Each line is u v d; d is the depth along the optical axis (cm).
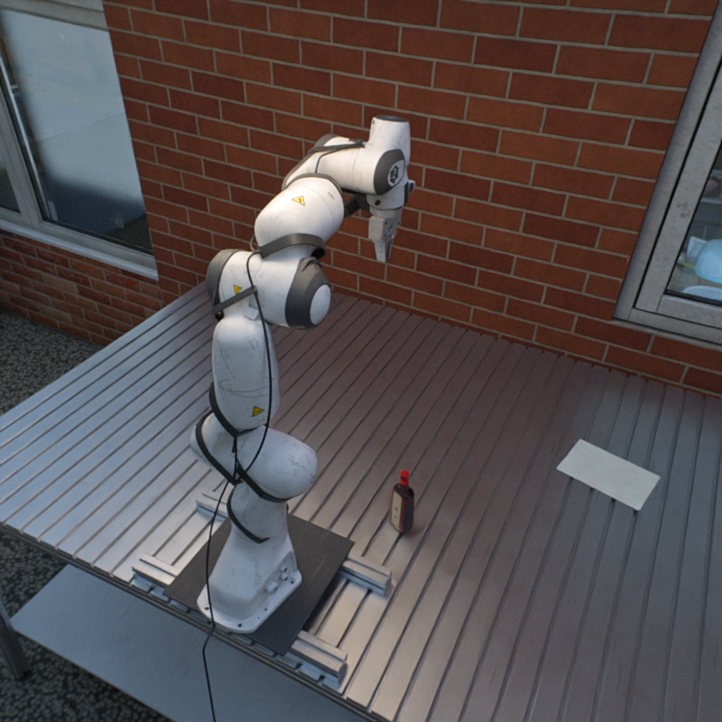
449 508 165.6
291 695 198.0
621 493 171.7
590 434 188.9
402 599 145.2
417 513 164.0
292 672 134.3
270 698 197.3
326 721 192.7
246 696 197.6
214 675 202.2
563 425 191.6
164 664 204.7
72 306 363.0
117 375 204.6
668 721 128.4
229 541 137.3
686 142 179.1
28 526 159.1
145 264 322.1
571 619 143.2
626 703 130.5
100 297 347.0
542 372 211.4
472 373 210.1
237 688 199.3
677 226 189.7
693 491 173.4
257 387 109.9
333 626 139.9
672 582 151.7
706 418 196.2
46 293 367.7
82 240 334.7
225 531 152.5
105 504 164.4
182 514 162.2
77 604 220.2
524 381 207.4
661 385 207.8
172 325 227.4
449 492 171.3
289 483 117.9
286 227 107.2
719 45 166.1
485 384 205.9
